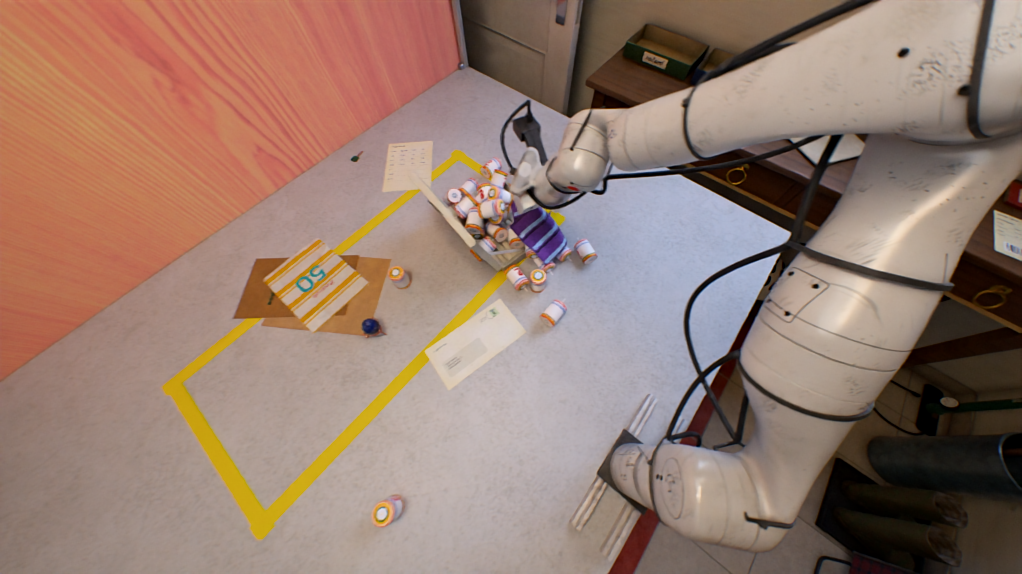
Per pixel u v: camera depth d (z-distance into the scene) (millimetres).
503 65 1513
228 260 872
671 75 1092
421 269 850
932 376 1425
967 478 1014
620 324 772
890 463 1233
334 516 608
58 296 730
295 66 837
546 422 677
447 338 761
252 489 629
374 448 659
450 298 810
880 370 225
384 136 1087
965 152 203
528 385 712
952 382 1384
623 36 1263
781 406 262
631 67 1119
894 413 1393
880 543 1100
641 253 861
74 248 707
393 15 954
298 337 770
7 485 636
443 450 656
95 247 733
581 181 412
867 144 243
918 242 215
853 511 1174
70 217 675
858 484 1214
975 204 203
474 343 755
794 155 915
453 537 591
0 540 594
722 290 808
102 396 713
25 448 667
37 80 550
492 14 1350
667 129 301
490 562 573
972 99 156
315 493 625
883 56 177
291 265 857
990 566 1014
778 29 967
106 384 725
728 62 275
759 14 971
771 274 1352
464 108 1147
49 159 609
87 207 687
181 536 596
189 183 804
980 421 1280
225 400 706
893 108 179
